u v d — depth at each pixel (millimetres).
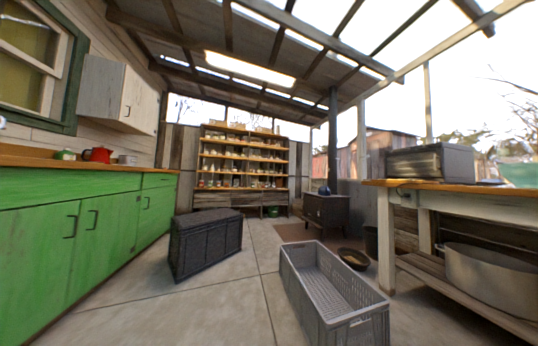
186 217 1160
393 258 900
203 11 1217
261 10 1065
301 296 688
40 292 535
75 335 601
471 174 861
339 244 1545
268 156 2830
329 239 1663
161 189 1361
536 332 518
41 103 933
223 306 762
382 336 572
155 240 1435
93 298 776
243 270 1059
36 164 489
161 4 1205
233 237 1267
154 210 1264
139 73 1712
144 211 1124
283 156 2885
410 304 824
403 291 920
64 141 1014
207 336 618
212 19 1273
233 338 614
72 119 1044
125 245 946
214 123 2219
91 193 717
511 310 580
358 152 1867
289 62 1663
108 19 1224
